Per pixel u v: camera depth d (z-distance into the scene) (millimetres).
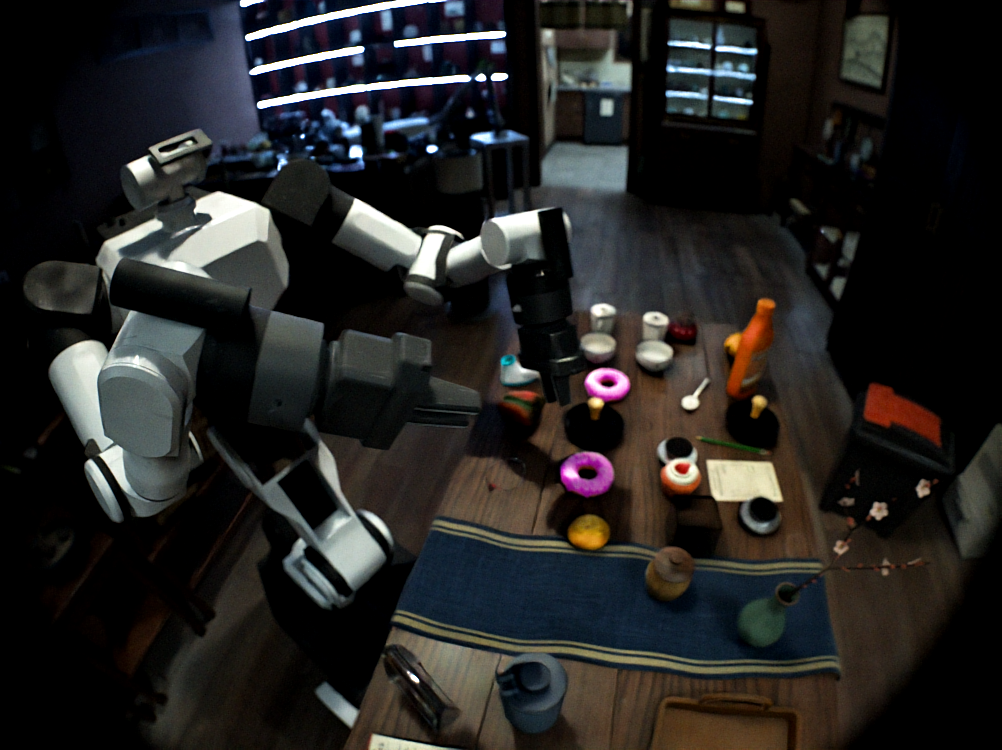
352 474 1905
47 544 873
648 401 1095
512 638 668
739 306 2822
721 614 663
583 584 738
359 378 331
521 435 1032
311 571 876
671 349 1167
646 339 1274
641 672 604
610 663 621
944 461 1133
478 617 700
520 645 657
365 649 1133
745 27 3468
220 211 618
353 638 1178
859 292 1996
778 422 968
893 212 1661
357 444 2045
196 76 3824
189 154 531
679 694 567
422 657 646
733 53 3651
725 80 3828
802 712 503
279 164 3208
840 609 1240
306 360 318
